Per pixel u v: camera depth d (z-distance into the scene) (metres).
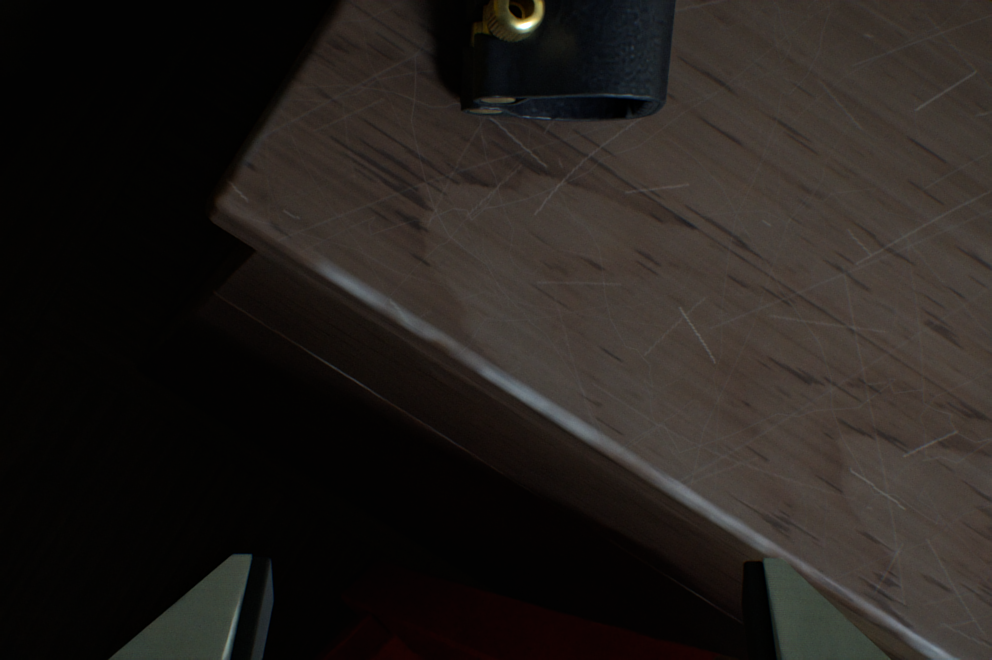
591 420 0.393
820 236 0.404
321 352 0.603
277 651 1.176
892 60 0.409
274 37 1.195
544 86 0.368
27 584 1.153
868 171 0.406
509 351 0.391
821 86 0.406
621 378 0.395
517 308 0.392
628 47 0.366
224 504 1.175
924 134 0.409
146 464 1.168
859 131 0.407
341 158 0.388
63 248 1.166
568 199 0.395
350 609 1.178
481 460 0.629
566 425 0.394
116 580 1.162
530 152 0.394
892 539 0.403
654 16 0.368
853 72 0.407
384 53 0.390
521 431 0.526
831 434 0.402
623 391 0.395
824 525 0.401
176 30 1.185
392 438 0.709
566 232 0.395
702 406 0.398
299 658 1.178
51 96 1.170
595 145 0.397
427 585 0.988
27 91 1.168
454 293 0.390
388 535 1.191
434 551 1.107
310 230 0.386
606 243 0.396
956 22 0.412
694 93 0.401
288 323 0.584
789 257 0.402
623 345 0.395
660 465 0.395
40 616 1.153
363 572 1.170
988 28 0.413
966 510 0.406
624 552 0.639
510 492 0.662
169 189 1.179
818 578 0.400
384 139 0.389
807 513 0.400
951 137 0.410
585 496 0.571
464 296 0.390
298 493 1.183
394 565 1.111
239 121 1.189
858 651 0.213
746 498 0.398
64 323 1.164
